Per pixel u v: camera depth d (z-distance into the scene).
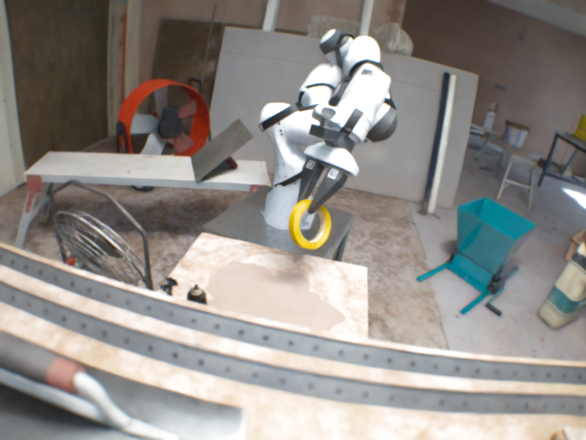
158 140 2.467
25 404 0.268
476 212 2.118
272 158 3.024
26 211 1.473
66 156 1.632
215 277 0.807
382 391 0.352
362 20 2.739
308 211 0.768
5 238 1.668
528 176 4.561
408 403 0.348
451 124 2.828
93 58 2.748
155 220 2.117
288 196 1.126
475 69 5.069
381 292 1.834
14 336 0.258
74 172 1.484
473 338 1.589
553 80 4.871
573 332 1.669
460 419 0.336
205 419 0.307
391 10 2.948
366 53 0.958
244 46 2.857
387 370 0.394
